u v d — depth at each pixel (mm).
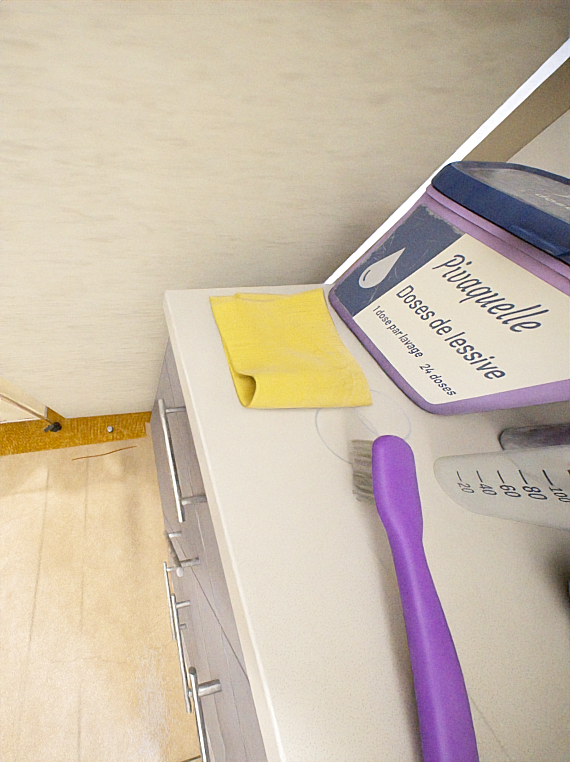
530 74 165
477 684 111
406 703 106
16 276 279
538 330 126
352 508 147
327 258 307
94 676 638
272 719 101
